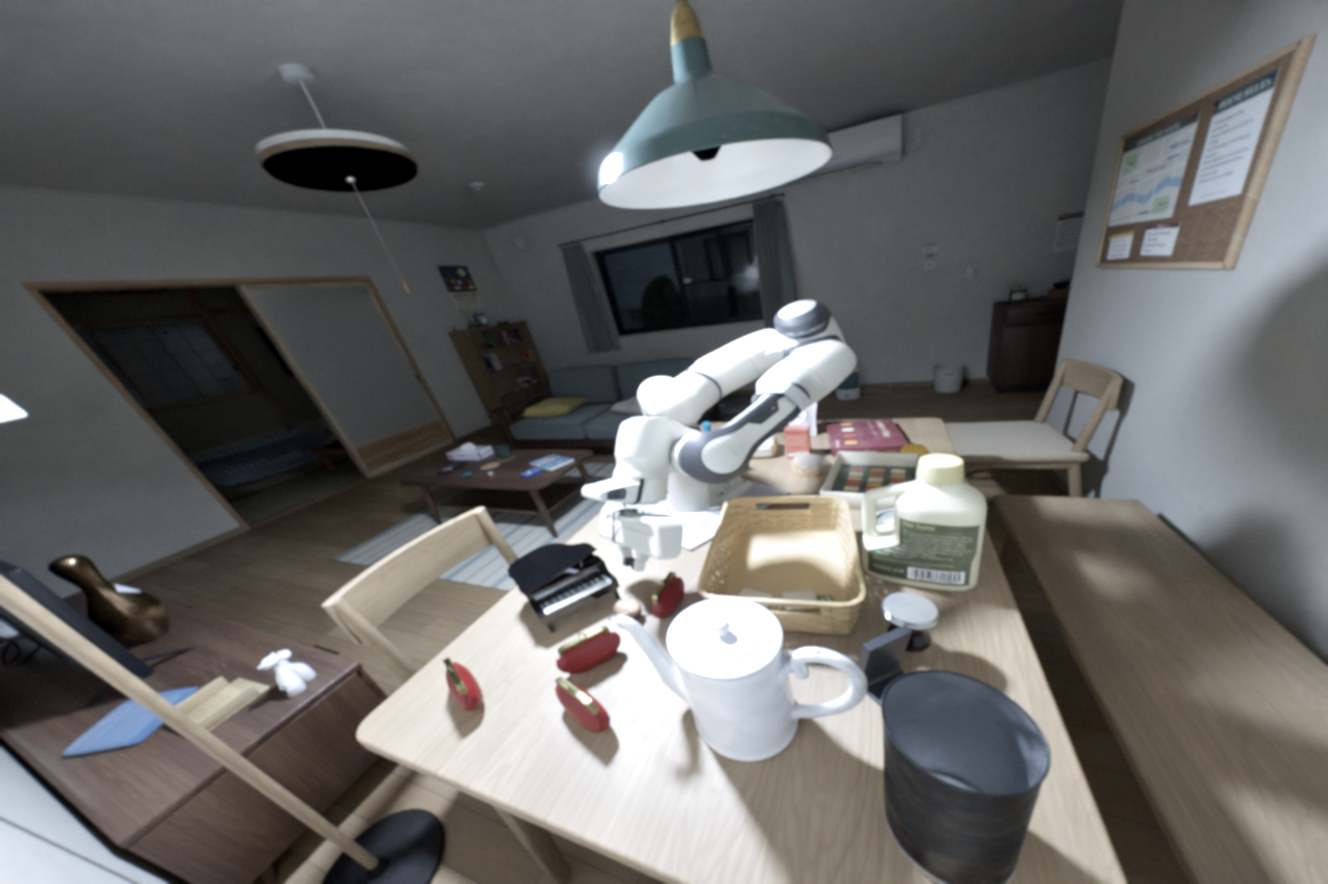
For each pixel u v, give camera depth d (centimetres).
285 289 310.0
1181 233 113.6
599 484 69.5
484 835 96.1
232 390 495.0
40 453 218.0
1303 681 69.7
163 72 148.1
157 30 129.6
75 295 327.6
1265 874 50.1
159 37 132.4
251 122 187.4
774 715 45.1
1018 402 312.4
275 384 526.6
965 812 29.3
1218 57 102.0
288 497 343.9
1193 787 58.7
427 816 100.3
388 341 374.2
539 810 45.7
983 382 369.7
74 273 227.8
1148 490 130.9
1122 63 142.2
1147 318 130.4
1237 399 97.6
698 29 58.9
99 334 411.3
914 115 298.7
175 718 64.8
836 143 302.9
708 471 61.9
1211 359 105.2
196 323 469.6
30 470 215.4
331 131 149.5
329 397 333.9
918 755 42.8
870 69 224.9
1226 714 66.7
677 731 51.8
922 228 329.8
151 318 437.6
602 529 77.1
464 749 53.6
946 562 64.3
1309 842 52.1
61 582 223.2
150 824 74.3
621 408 299.2
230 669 107.8
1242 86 93.9
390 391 375.3
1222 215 99.8
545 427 312.2
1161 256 121.8
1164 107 121.5
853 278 363.4
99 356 413.3
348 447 346.4
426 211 363.3
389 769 114.1
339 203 310.1
